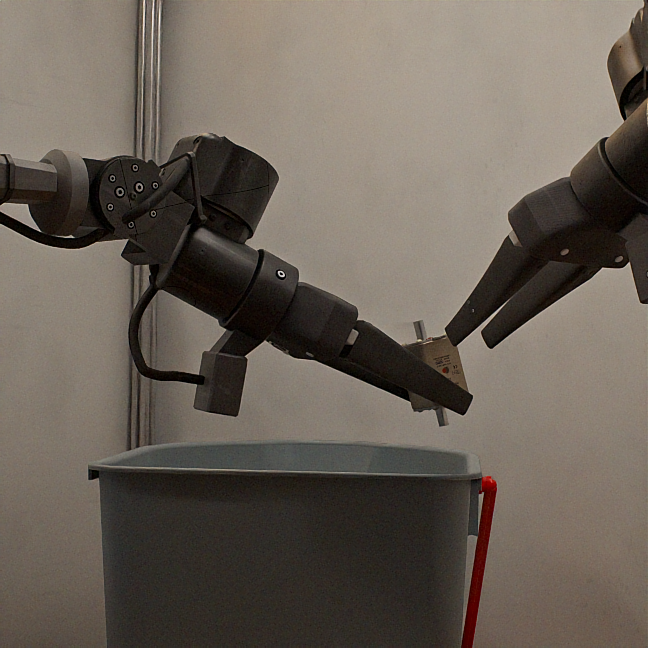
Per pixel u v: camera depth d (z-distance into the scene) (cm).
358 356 96.7
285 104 150.2
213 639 105.4
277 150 150.5
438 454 129.2
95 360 151.2
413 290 142.4
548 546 135.3
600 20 133.4
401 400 143.0
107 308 153.0
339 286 147.1
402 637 103.9
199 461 131.9
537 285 99.5
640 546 130.6
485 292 97.3
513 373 137.3
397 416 143.3
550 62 136.0
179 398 156.2
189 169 95.8
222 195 96.7
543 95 136.4
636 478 130.9
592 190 90.1
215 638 105.4
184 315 156.0
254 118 152.0
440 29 141.5
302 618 104.6
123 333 156.3
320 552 104.0
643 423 130.8
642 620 130.4
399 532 103.3
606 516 132.0
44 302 144.3
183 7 157.0
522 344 137.0
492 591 137.6
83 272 149.5
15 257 139.9
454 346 100.4
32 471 142.8
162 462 127.2
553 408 135.3
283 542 104.2
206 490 104.5
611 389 132.1
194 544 104.9
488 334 102.9
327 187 148.1
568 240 91.0
